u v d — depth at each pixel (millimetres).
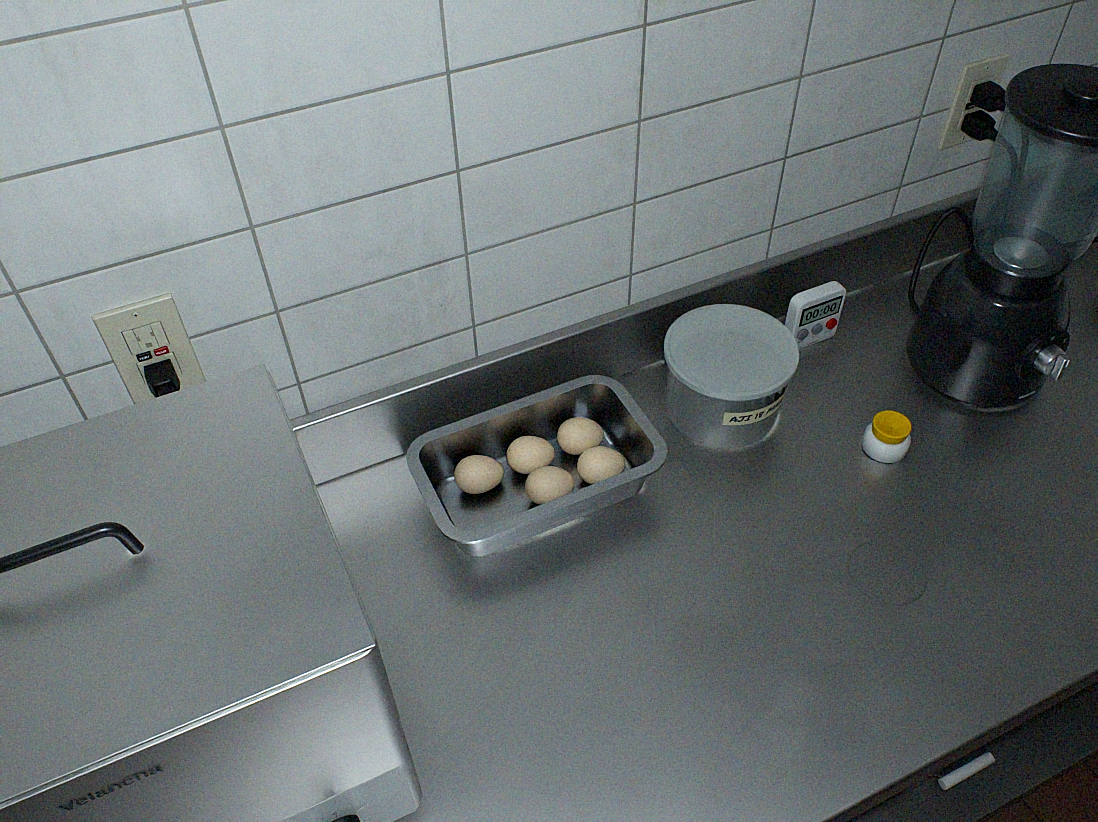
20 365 842
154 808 626
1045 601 968
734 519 1044
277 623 629
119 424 754
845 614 961
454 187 922
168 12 704
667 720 887
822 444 1117
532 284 1054
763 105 1031
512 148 922
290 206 856
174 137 768
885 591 979
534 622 959
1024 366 1086
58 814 582
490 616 965
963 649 933
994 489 1068
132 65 718
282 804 700
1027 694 899
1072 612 959
